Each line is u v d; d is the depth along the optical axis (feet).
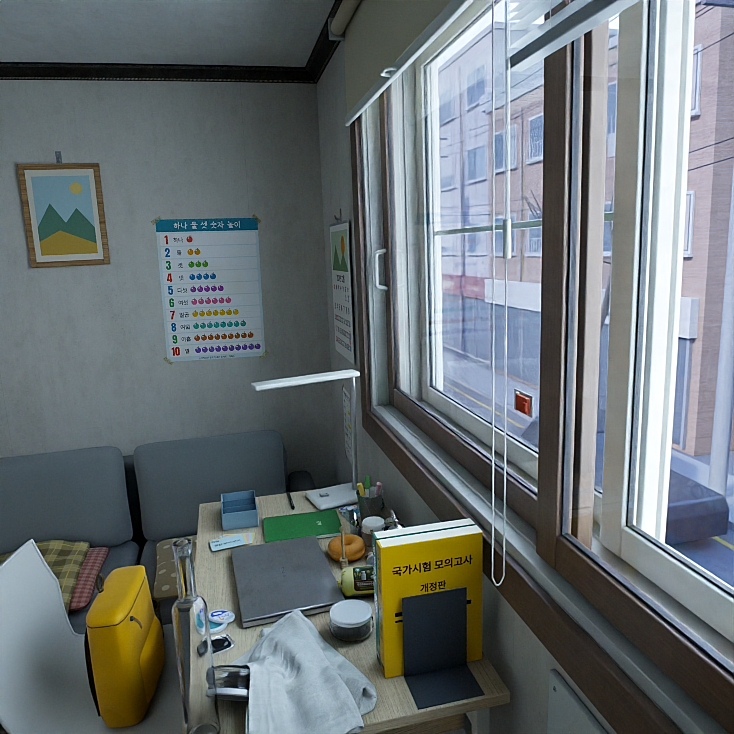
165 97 7.850
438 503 4.438
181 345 8.460
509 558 3.381
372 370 6.459
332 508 5.857
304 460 9.193
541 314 2.985
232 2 5.833
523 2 2.456
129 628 4.295
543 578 3.079
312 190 8.502
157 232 8.123
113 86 7.685
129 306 8.213
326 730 3.060
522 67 2.556
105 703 4.256
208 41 6.883
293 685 3.330
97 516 7.492
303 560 4.755
